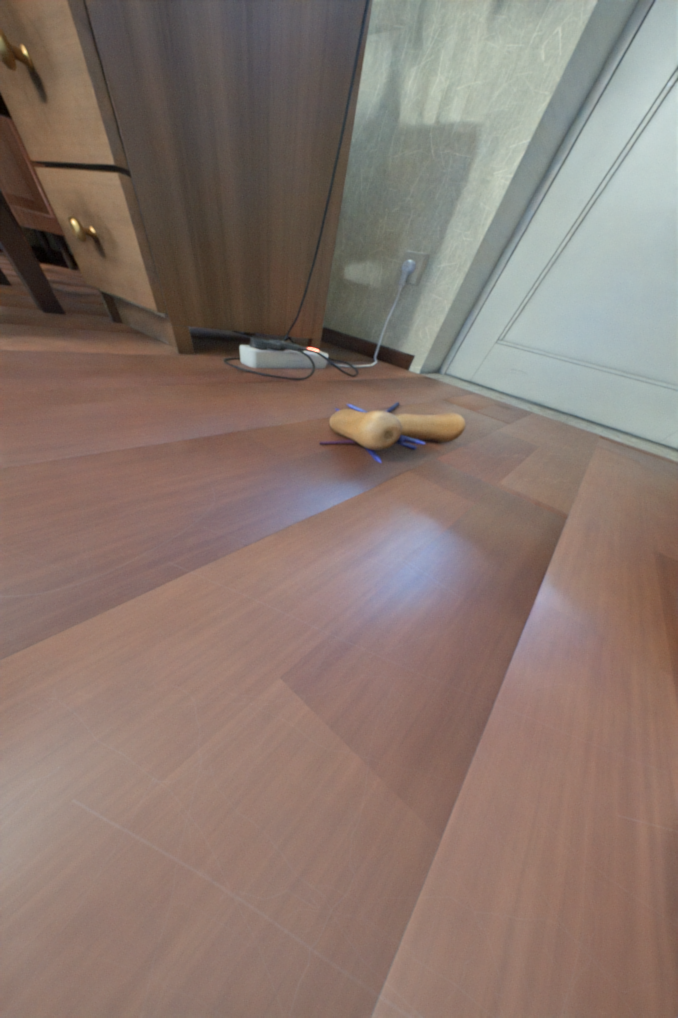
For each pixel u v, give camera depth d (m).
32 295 0.571
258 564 0.188
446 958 0.085
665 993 0.088
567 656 0.179
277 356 0.598
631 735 0.149
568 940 0.092
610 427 0.859
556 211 0.675
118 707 0.116
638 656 0.191
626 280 0.678
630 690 0.169
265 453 0.308
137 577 0.163
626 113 0.553
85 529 0.182
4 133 0.969
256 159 0.421
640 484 0.489
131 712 0.115
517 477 0.401
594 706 0.157
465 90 0.567
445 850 0.103
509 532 0.282
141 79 0.315
